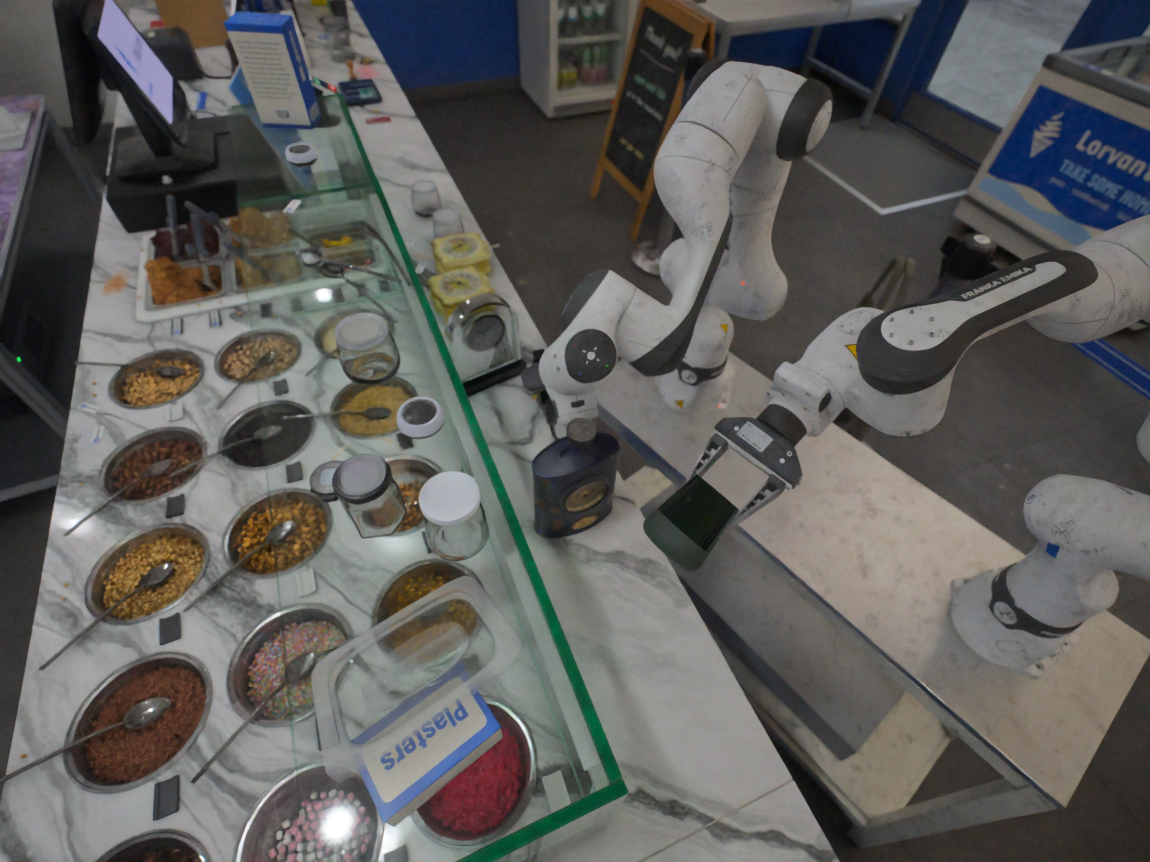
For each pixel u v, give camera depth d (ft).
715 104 2.514
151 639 2.844
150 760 2.579
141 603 3.009
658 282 9.747
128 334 4.215
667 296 9.510
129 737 2.630
